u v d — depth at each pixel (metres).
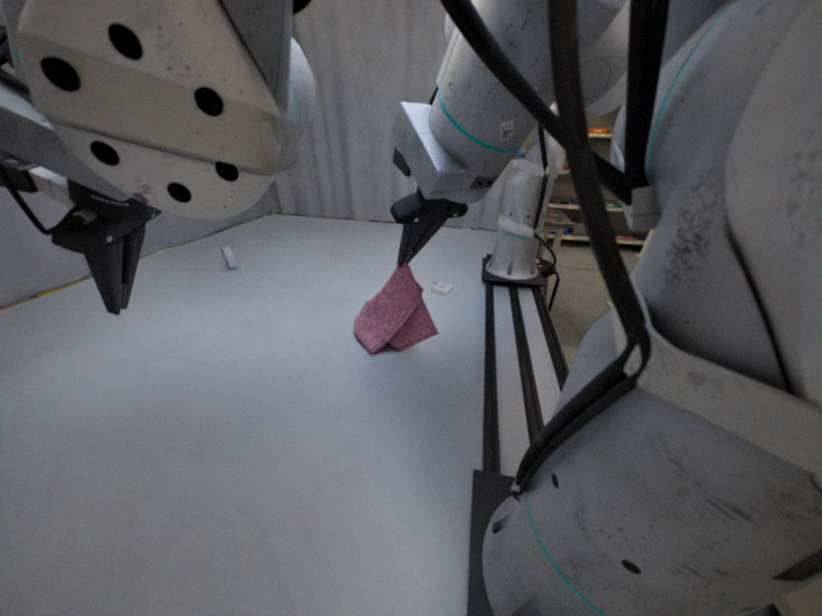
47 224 0.760
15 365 0.535
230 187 0.160
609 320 0.133
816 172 0.054
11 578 0.286
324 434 0.432
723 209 0.081
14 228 0.703
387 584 0.291
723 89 0.082
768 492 0.094
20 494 0.351
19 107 0.204
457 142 0.271
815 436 0.076
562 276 3.221
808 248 0.058
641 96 0.116
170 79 0.127
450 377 0.542
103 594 0.278
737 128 0.074
